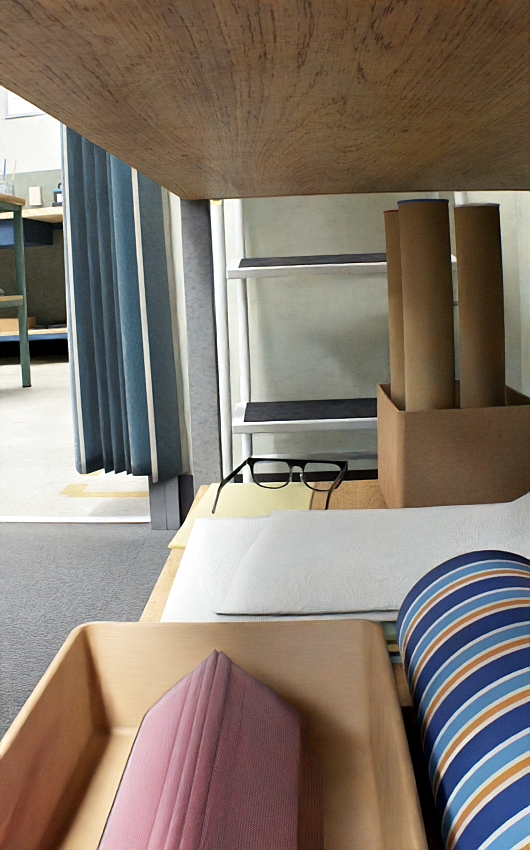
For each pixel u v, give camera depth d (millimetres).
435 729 389
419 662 465
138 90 490
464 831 295
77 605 1236
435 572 546
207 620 648
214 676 458
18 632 1134
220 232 1405
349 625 512
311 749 486
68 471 2165
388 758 387
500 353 1020
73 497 1895
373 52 413
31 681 979
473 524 816
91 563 1431
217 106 550
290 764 417
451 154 804
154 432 1515
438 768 361
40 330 5135
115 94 497
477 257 1008
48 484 2030
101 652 533
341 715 518
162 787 365
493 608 452
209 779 356
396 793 343
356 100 540
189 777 348
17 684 970
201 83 480
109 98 507
